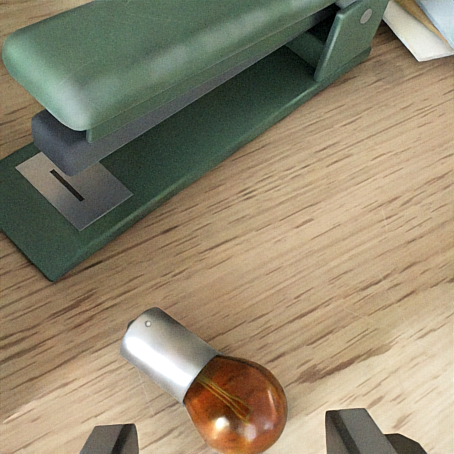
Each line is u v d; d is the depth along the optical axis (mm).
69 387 167
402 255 208
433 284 204
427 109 246
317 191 216
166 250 194
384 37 265
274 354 182
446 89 254
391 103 245
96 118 150
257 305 189
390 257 206
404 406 180
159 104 175
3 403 162
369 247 207
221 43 172
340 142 230
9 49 152
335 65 233
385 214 216
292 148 224
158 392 170
